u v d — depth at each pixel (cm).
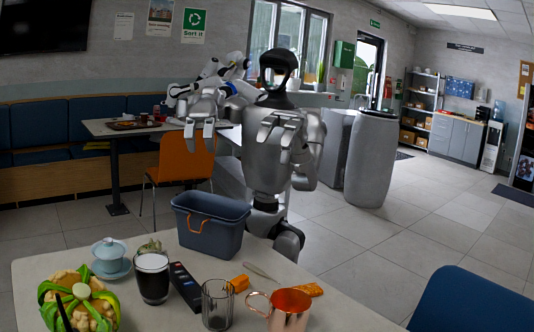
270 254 95.1
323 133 103.8
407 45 644.5
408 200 364.4
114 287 70.1
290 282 82.4
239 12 376.0
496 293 67.8
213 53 371.9
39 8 223.6
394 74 634.9
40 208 245.1
